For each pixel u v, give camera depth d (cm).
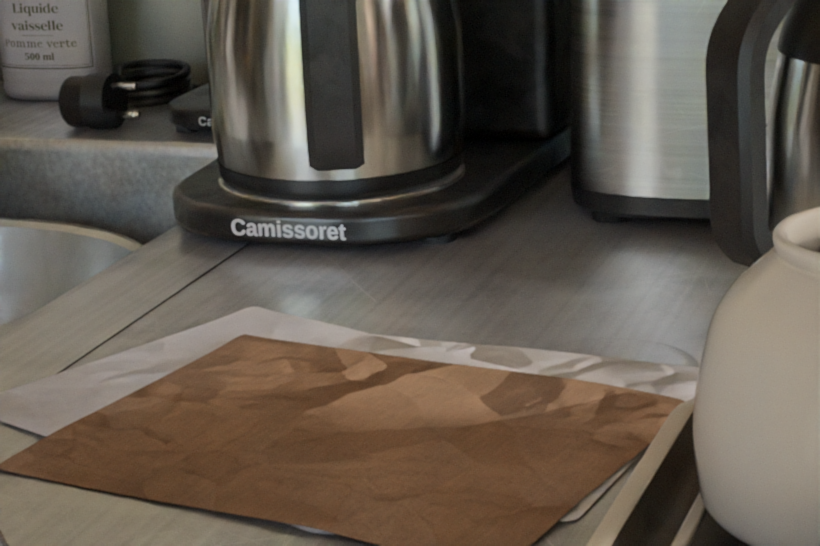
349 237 98.9
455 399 77.5
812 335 55.2
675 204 100.7
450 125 102.3
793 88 85.7
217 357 83.8
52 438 75.5
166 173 126.7
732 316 58.0
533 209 106.4
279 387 79.7
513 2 109.4
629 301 89.9
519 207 106.9
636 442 72.5
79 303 93.5
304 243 99.7
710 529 62.9
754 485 56.5
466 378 79.5
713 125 82.3
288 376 80.9
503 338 85.7
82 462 73.2
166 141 126.9
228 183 103.8
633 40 99.3
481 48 110.7
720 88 81.4
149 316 91.0
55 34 139.4
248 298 93.1
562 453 71.8
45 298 123.1
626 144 100.9
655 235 100.4
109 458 73.4
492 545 64.6
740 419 56.7
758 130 81.1
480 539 65.1
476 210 101.2
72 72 140.1
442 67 101.1
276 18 98.2
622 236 100.5
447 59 101.4
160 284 95.9
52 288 122.8
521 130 111.4
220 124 102.5
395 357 82.5
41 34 139.7
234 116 101.1
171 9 143.6
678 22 98.2
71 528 68.1
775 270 57.8
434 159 101.8
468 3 110.2
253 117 100.1
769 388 55.8
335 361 82.4
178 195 104.2
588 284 92.8
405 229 99.0
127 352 85.8
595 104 101.4
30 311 123.6
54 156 129.0
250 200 101.9
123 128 131.3
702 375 59.4
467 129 112.4
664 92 99.3
